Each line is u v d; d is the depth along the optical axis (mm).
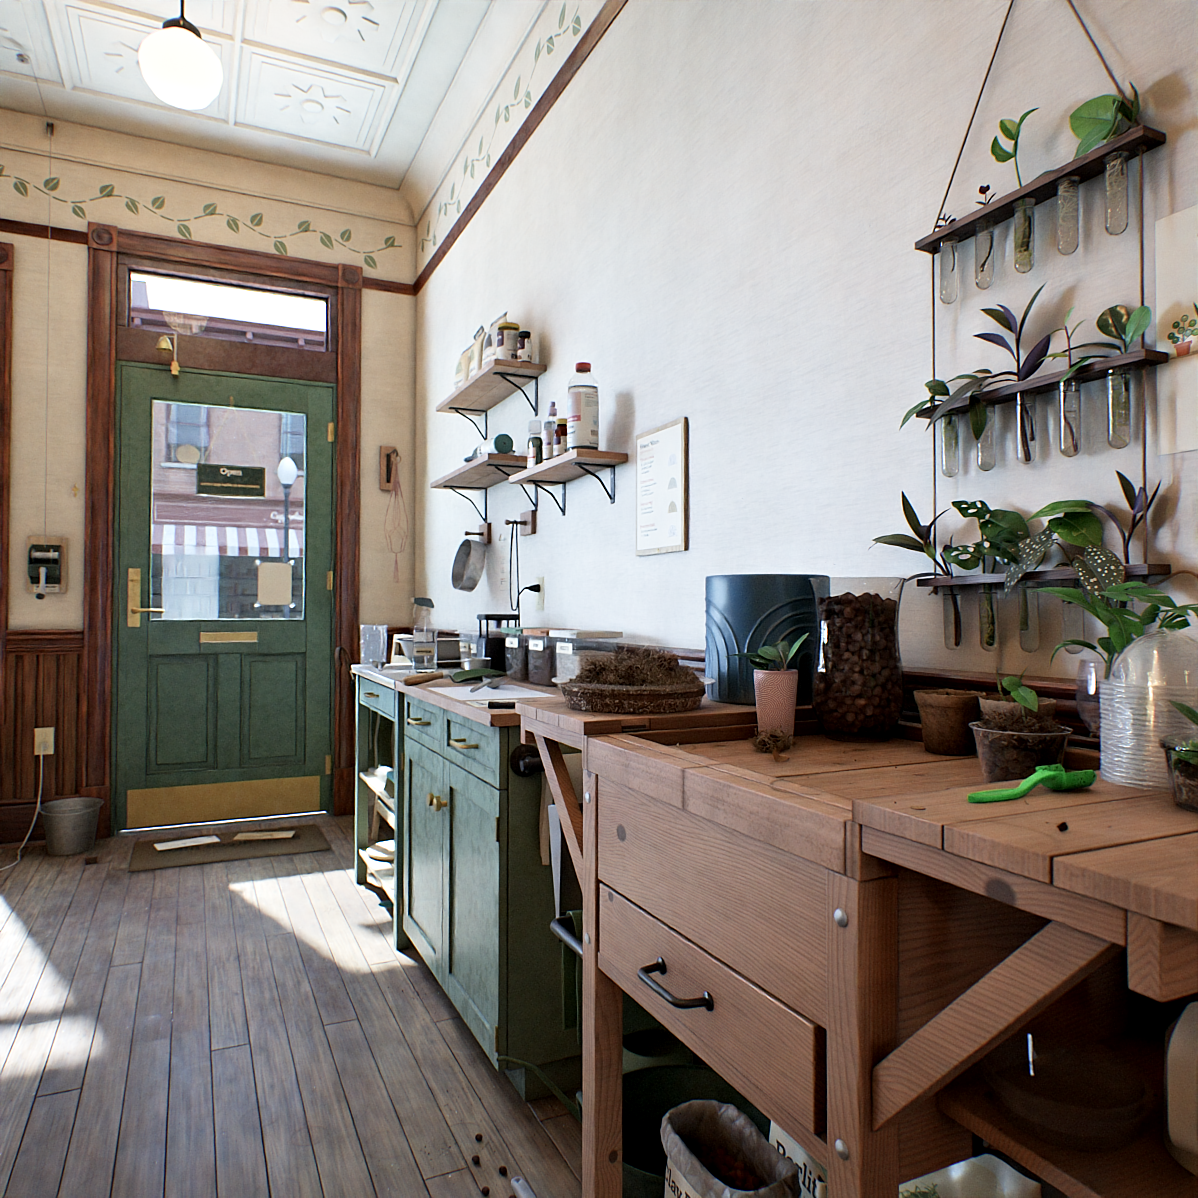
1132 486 1038
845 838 692
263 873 3301
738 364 1809
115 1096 1791
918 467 1357
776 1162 1036
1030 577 1126
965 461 1275
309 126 3729
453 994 2035
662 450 2077
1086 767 1003
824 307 1564
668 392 2075
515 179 3084
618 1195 1124
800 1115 740
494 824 1773
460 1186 1513
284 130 3775
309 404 4220
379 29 3105
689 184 1996
